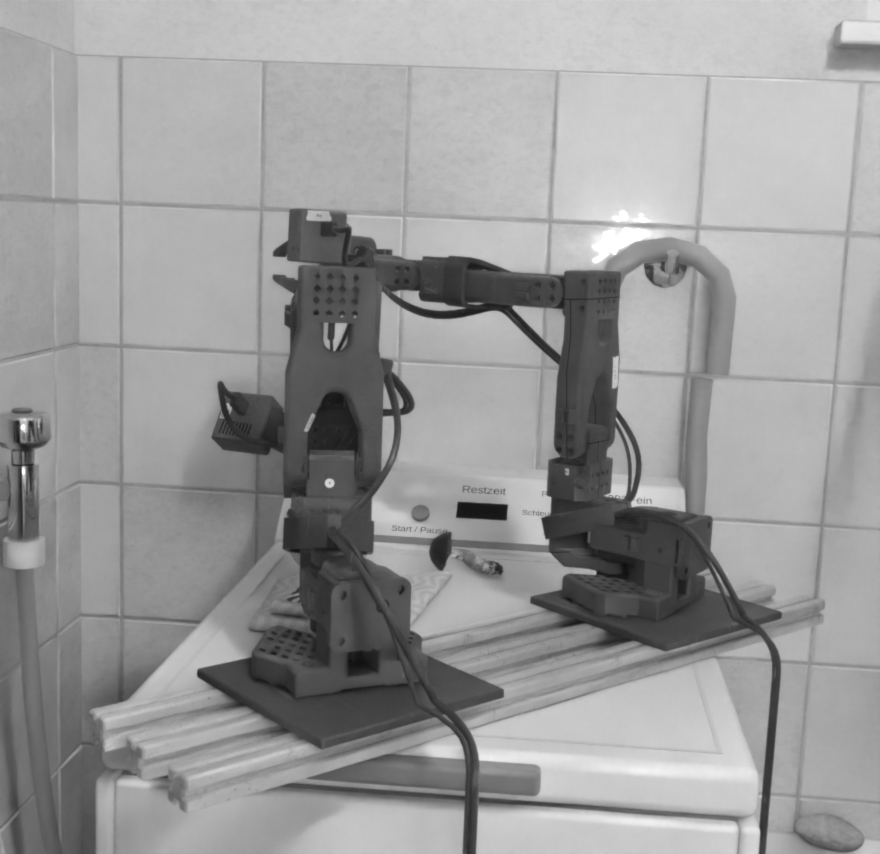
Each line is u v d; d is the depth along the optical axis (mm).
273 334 1335
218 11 1292
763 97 1257
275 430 978
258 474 1362
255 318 1334
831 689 1346
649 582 946
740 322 1294
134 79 1305
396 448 810
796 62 1254
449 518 1239
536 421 1327
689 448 1264
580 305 950
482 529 1230
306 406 811
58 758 1363
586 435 971
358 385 814
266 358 1340
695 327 1298
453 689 771
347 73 1286
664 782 740
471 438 1335
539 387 1323
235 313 1335
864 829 1367
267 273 1325
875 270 1275
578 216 1290
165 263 1333
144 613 1396
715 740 777
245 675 780
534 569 1156
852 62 1250
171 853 770
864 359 1289
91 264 1339
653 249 1237
